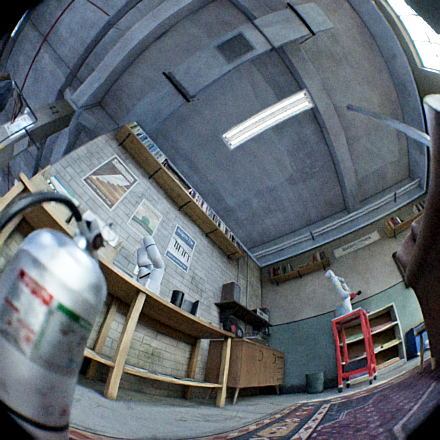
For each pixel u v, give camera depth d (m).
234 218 3.918
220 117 2.580
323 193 3.232
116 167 1.644
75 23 0.941
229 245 2.746
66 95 1.844
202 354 1.576
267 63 1.896
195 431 0.353
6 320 0.067
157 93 1.880
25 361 0.059
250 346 1.567
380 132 2.146
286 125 2.523
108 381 0.520
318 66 1.748
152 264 1.284
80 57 1.427
